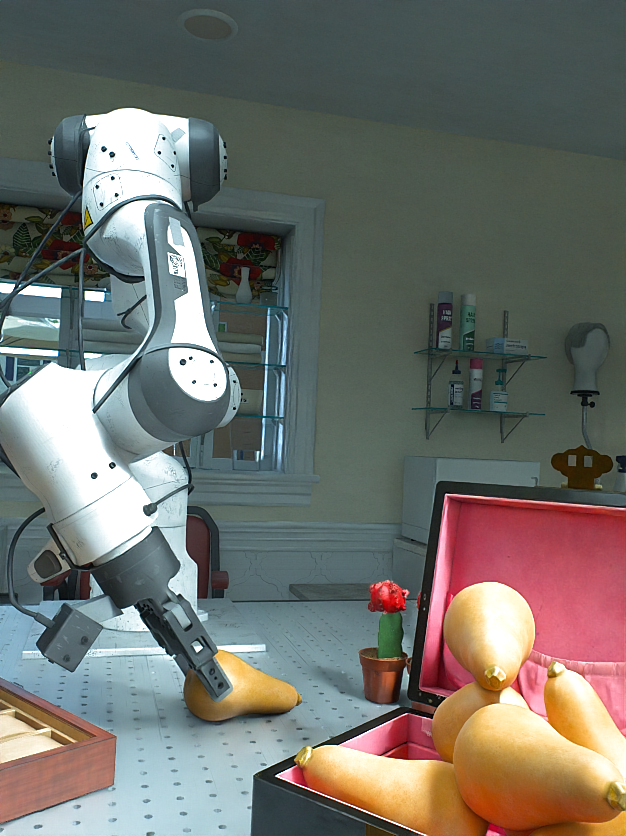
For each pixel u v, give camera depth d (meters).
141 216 0.787
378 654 0.839
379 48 2.571
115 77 2.861
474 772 0.441
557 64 2.630
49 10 2.434
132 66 2.770
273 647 1.044
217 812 0.582
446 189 3.216
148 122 0.870
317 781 0.476
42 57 2.737
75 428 0.696
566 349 3.232
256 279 3.177
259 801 0.467
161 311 0.723
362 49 2.582
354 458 3.084
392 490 3.124
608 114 2.995
